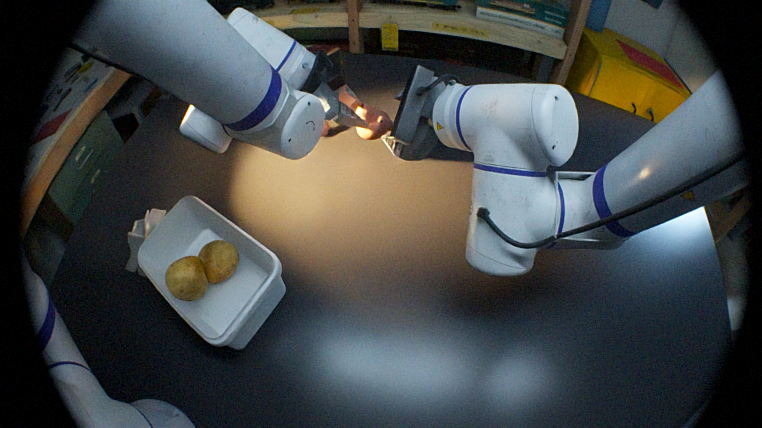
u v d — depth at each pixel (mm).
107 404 261
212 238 625
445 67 966
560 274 588
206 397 455
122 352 475
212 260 533
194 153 764
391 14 1041
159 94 1722
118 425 246
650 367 465
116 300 535
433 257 610
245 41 305
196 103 302
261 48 482
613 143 810
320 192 689
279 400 466
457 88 450
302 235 633
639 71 929
